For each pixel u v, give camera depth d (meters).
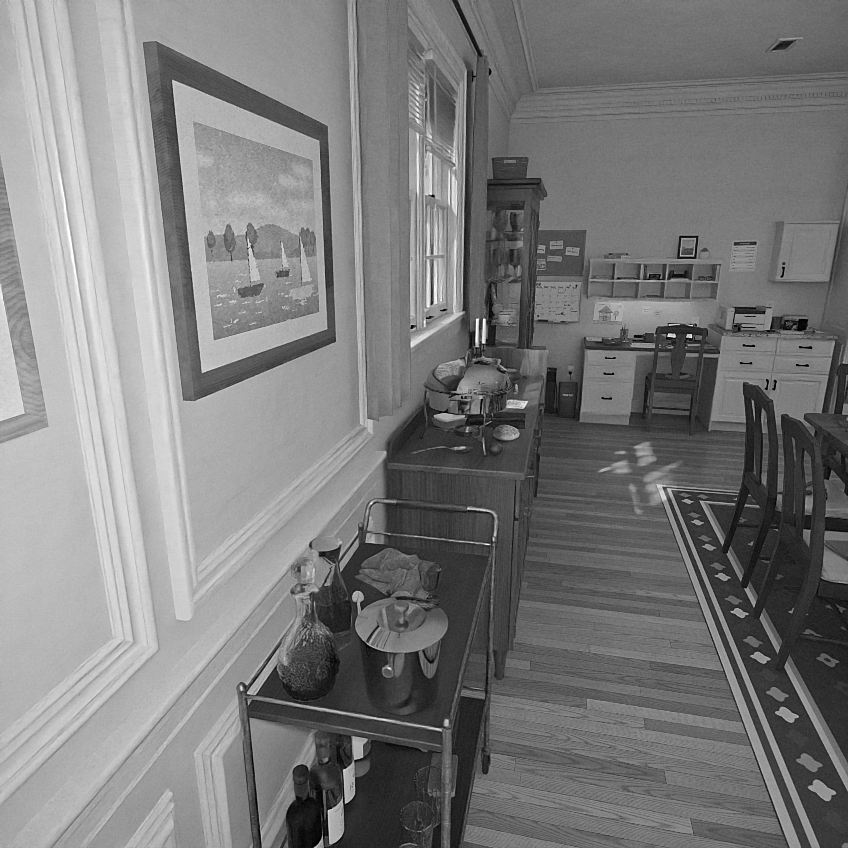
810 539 2.327
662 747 2.110
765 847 1.760
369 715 1.119
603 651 2.608
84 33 0.789
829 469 3.769
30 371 0.717
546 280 6.161
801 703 2.304
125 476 0.884
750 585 3.101
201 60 1.037
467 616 1.483
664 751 2.093
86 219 0.785
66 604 0.821
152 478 0.980
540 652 2.602
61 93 0.738
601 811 1.872
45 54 0.718
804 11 3.666
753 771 2.014
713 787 1.954
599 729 2.188
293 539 1.531
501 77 4.597
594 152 5.765
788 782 1.966
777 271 5.502
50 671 0.801
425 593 1.551
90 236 0.790
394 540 2.346
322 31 1.513
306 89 1.445
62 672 0.821
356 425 1.962
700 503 4.083
